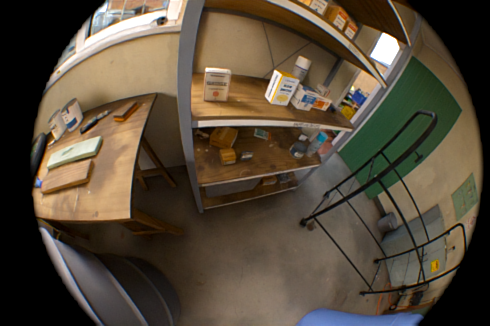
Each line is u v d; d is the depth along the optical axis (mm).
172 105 594
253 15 332
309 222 1157
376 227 1346
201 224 901
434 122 194
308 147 902
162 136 723
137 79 382
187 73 212
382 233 1311
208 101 369
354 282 836
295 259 920
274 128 1008
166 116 629
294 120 457
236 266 791
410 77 647
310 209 1245
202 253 780
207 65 496
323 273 877
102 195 187
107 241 511
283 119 435
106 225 574
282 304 665
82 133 217
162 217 826
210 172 639
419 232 663
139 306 172
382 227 1272
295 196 1287
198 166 638
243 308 600
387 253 1029
